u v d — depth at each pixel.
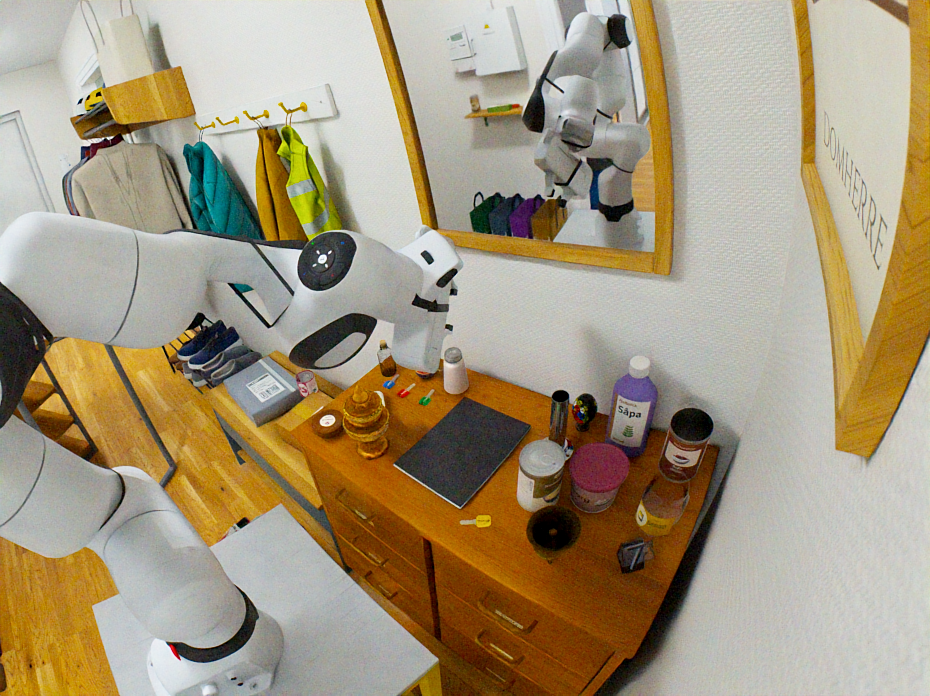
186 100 1.686
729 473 0.352
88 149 2.265
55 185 4.125
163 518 0.384
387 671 0.350
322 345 0.457
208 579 0.309
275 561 0.597
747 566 0.121
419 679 0.329
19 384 0.256
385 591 0.847
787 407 0.179
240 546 0.646
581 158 0.562
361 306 0.451
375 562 0.748
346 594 0.497
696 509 0.338
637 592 0.289
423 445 0.734
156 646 0.416
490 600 0.464
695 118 0.401
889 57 0.063
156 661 0.393
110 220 1.919
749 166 0.347
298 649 0.421
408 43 0.773
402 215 0.966
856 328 0.082
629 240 0.522
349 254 0.434
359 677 0.353
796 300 0.234
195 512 1.541
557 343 0.695
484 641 0.511
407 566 0.680
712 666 0.084
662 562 0.304
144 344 0.365
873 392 0.052
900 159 0.060
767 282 0.340
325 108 1.040
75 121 2.364
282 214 1.241
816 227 0.154
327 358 0.472
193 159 1.521
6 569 1.310
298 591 0.526
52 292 0.311
